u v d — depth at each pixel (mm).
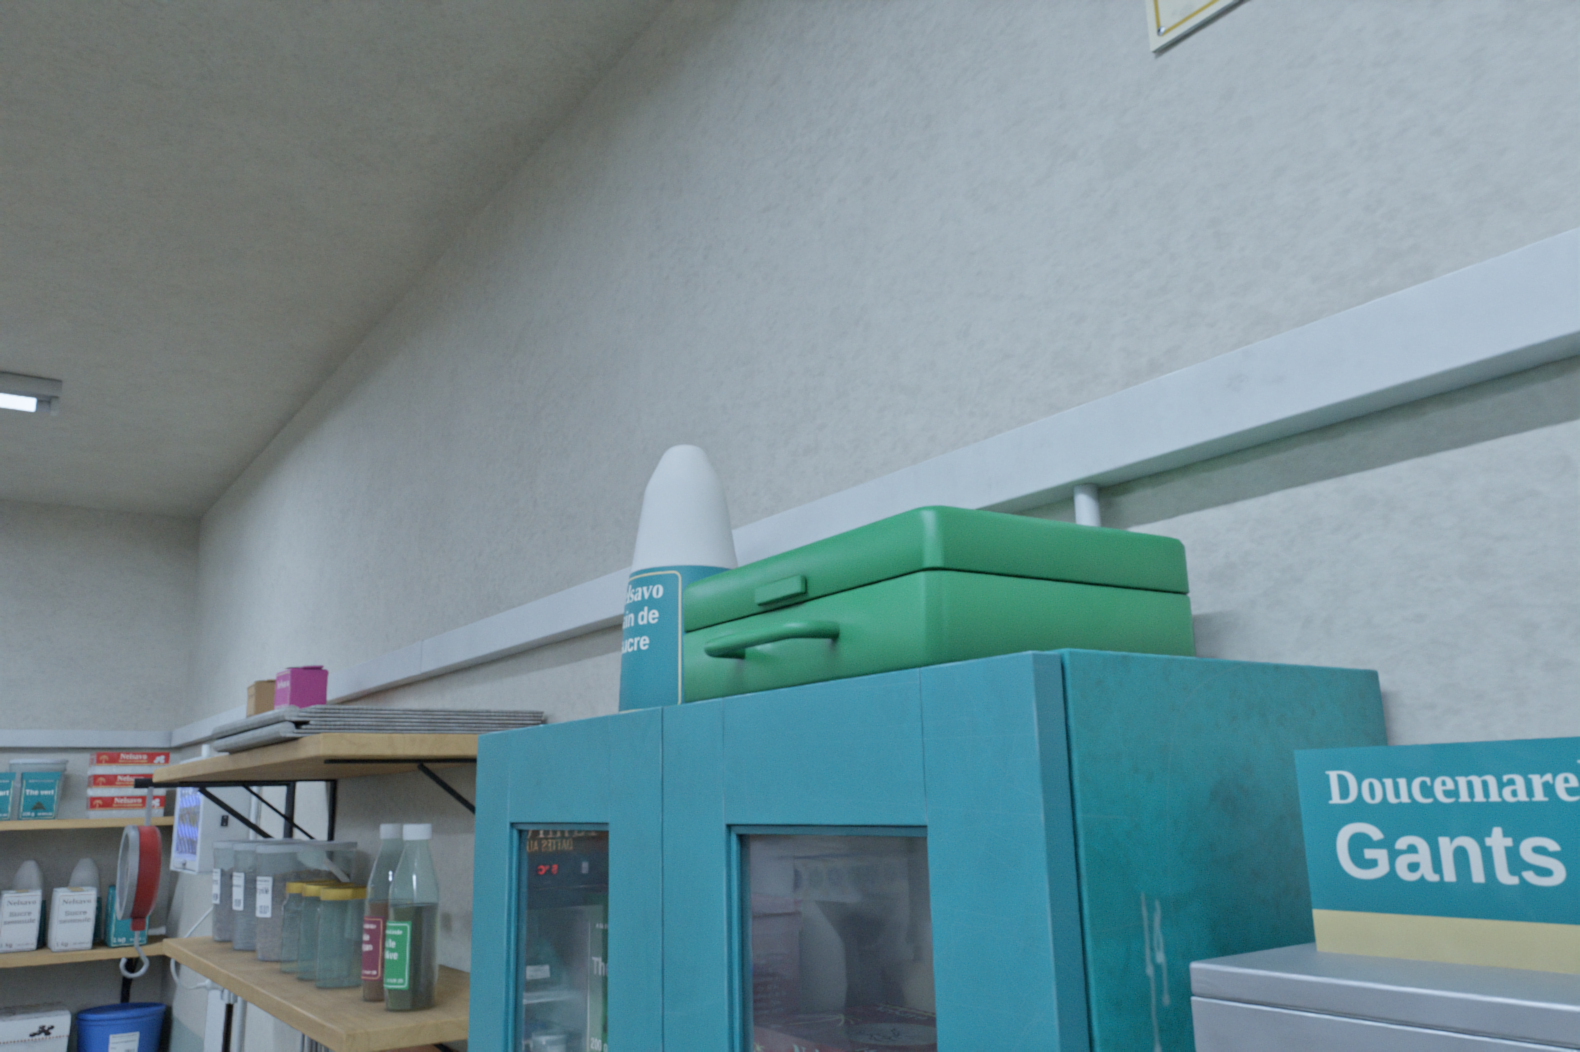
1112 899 489
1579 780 393
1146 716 523
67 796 3598
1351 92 699
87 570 3746
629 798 760
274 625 2884
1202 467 755
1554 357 583
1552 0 611
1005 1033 481
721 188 1304
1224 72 775
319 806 2376
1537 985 369
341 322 2390
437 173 1837
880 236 1059
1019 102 930
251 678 3036
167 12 1448
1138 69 835
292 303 2295
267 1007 1490
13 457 3230
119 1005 3447
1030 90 922
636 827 749
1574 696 568
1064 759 491
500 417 1782
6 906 3287
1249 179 750
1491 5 637
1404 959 429
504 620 1586
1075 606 643
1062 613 636
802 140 1180
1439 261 645
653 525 992
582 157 1634
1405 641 637
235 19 1465
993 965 490
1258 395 685
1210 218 771
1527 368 597
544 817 862
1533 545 590
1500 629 599
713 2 1366
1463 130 642
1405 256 661
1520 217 613
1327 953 450
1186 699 541
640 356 1421
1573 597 573
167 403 2835
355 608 2316
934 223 999
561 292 1642
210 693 3483
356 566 2342
